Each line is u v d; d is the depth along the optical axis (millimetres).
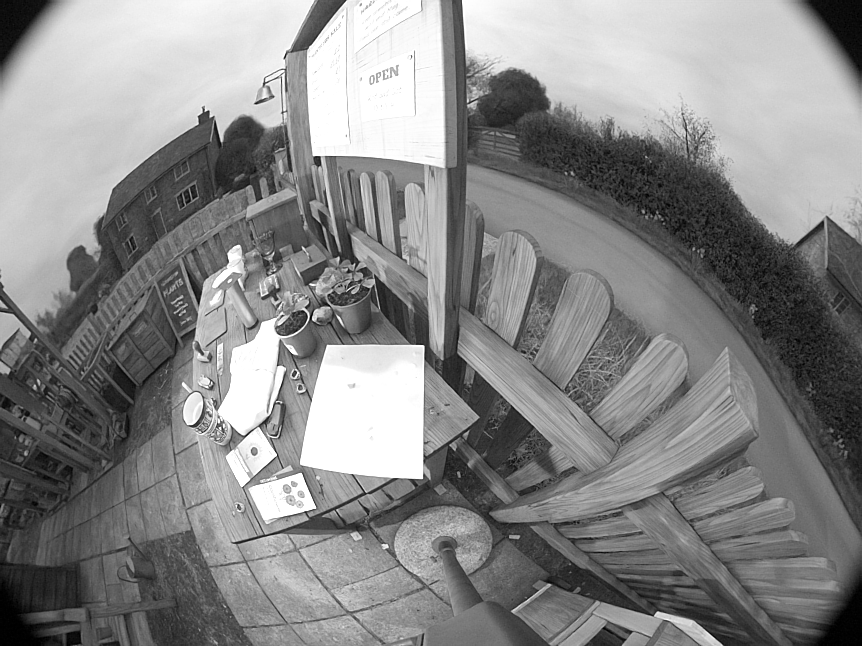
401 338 565
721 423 71
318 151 509
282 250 823
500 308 417
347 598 526
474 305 498
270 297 687
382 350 542
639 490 176
